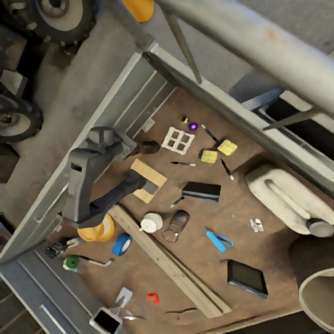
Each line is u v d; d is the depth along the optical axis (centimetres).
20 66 182.7
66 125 176.1
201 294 88.2
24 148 208.4
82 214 49.9
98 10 138.3
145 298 109.6
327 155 64.7
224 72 115.0
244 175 73.1
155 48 45.2
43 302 108.6
